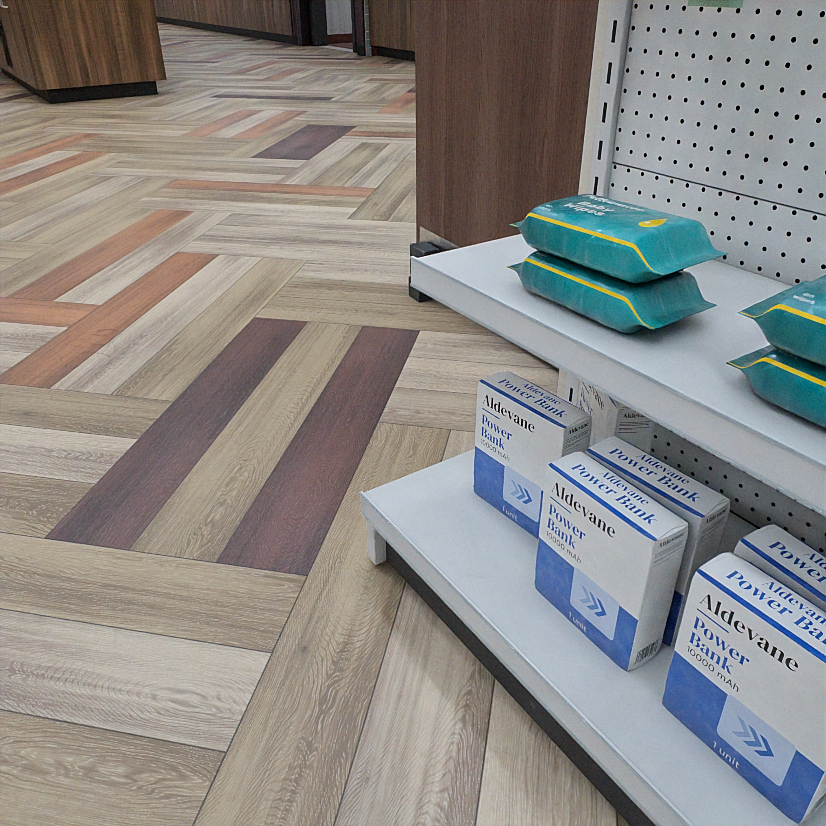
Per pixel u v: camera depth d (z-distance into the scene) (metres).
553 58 1.439
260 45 8.953
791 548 0.702
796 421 0.611
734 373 0.683
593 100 1.107
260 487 1.336
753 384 0.628
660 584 0.755
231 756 0.880
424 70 1.850
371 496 1.083
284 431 1.496
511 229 1.704
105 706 0.941
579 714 0.762
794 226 0.849
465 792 0.840
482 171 1.745
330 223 2.709
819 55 0.773
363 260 2.365
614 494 0.776
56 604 1.093
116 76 5.284
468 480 1.115
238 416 1.548
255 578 1.137
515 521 1.026
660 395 0.666
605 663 0.821
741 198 0.894
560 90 1.445
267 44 9.062
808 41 0.778
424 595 1.069
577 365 0.748
